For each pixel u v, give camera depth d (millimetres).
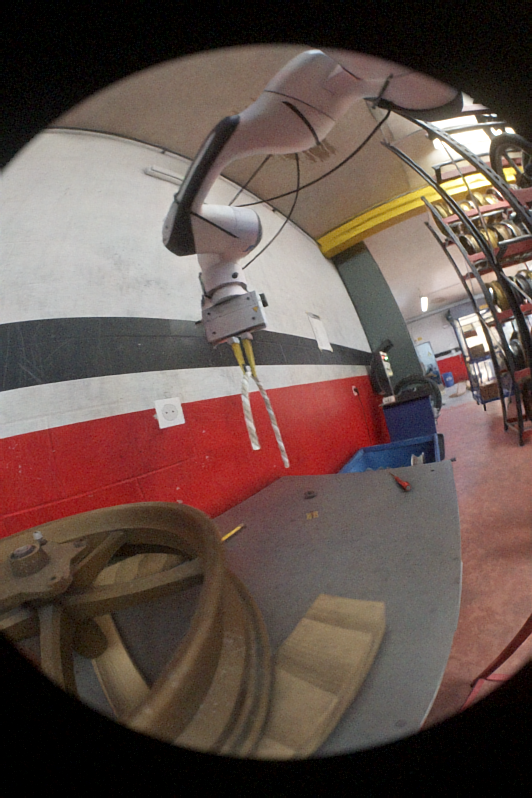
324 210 1889
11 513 165
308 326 1385
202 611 70
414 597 147
